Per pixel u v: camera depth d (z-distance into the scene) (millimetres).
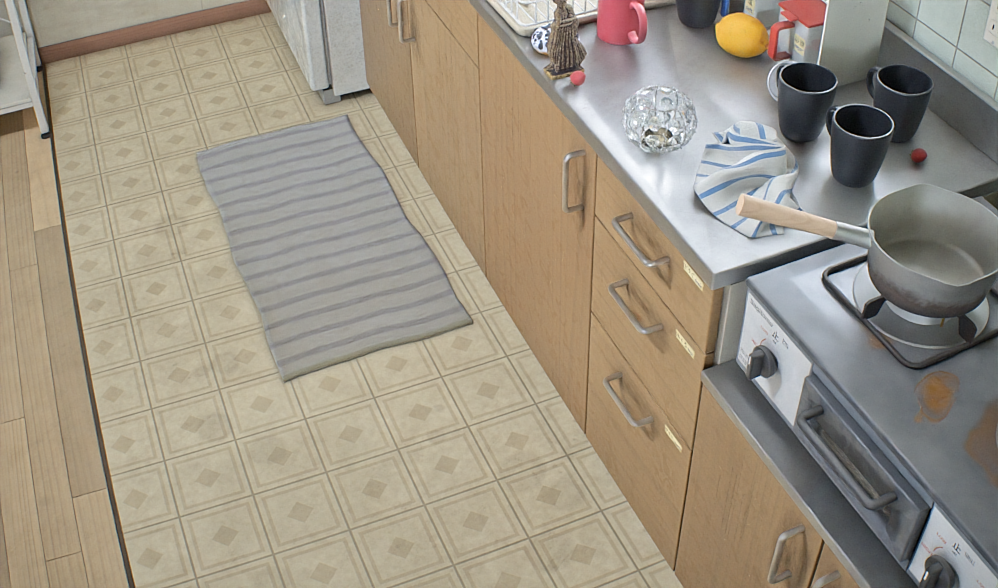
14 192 2828
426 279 2600
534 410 2300
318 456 2177
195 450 2171
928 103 1789
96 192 2840
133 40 3465
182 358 2376
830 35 1762
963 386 1300
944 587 1163
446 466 2172
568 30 1790
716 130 1725
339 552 1995
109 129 3077
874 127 1618
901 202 1436
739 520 1588
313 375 2355
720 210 1560
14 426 2184
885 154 1583
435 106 2529
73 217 2753
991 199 1669
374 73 3020
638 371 1804
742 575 1624
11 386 2274
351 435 2226
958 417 1260
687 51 1916
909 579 1280
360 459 2177
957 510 1151
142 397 2277
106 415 2229
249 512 2056
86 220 2745
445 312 2513
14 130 3062
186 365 2359
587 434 2122
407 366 2388
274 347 2403
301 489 2108
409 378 2360
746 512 1560
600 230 1804
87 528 1994
